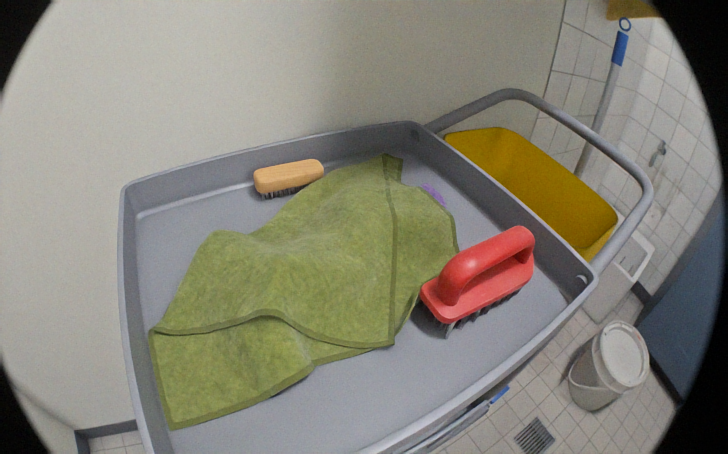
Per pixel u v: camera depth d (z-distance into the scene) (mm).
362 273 333
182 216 419
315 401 264
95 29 259
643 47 945
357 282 325
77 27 240
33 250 362
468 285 326
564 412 977
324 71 472
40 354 464
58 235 383
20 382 453
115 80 319
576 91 840
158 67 344
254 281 286
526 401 1032
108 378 625
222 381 264
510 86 688
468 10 503
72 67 269
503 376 269
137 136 385
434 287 322
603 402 897
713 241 690
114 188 407
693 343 789
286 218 418
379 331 316
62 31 229
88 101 311
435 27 502
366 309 332
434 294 316
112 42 285
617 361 880
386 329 317
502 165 669
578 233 539
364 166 503
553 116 545
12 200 298
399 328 311
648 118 1135
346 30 442
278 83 450
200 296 301
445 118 571
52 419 573
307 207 437
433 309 307
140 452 764
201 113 419
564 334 1257
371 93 537
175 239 388
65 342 494
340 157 538
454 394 275
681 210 1070
